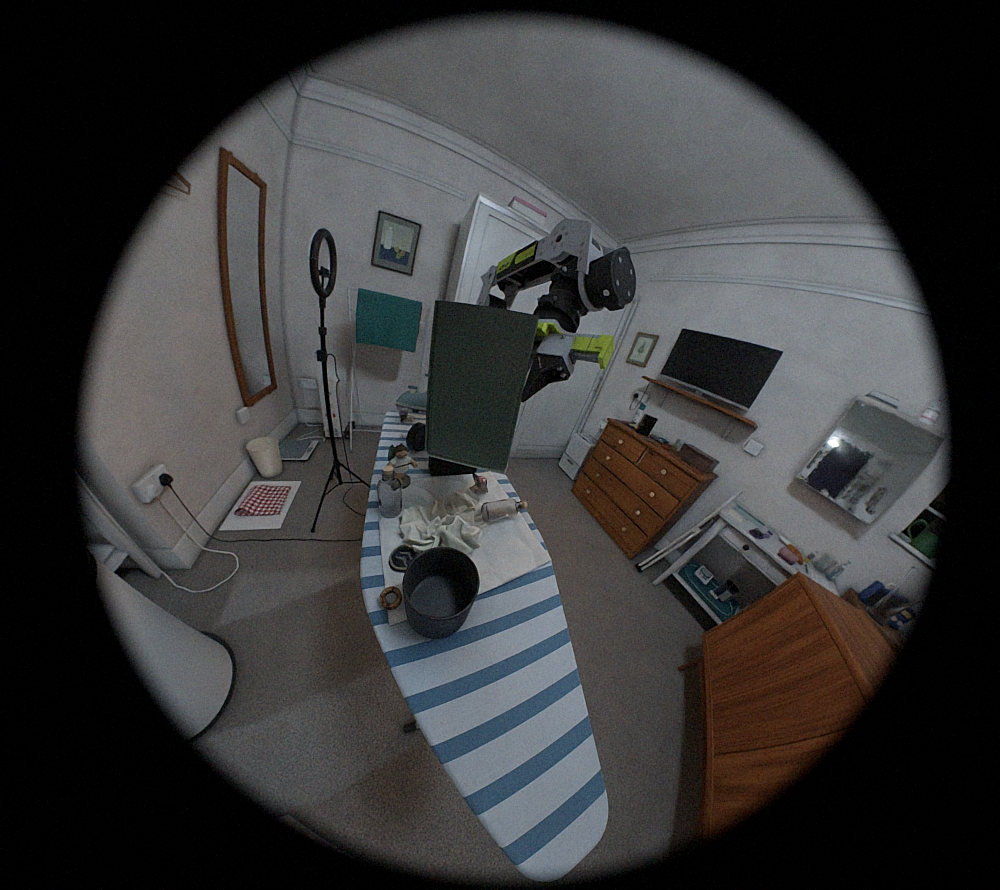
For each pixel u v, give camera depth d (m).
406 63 0.496
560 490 2.096
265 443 1.133
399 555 0.289
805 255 0.742
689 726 0.609
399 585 0.254
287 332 1.336
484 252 1.208
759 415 1.101
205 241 0.488
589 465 1.933
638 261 1.817
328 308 1.392
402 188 1.134
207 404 0.709
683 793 0.391
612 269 0.189
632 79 0.452
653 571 1.460
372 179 1.025
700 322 1.397
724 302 1.225
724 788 0.275
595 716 0.643
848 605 0.421
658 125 0.626
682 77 0.367
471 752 0.133
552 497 1.955
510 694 0.185
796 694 0.316
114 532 0.311
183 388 0.564
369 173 0.994
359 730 0.444
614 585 1.276
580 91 0.579
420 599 0.242
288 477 1.196
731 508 1.108
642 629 1.035
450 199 1.295
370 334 1.240
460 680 0.186
